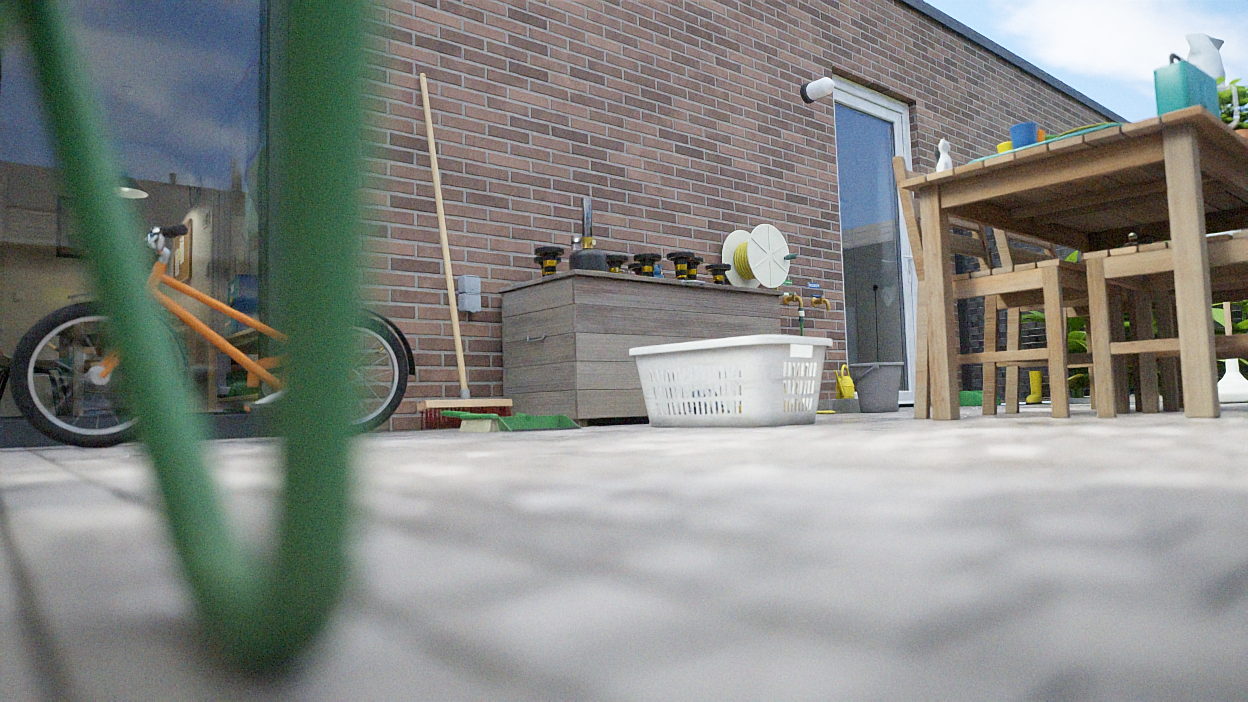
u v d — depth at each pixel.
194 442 0.293
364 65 0.182
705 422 2.435
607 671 0.219
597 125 3.795
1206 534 0.388
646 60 4.031
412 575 0.354
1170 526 0.417
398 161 3.134
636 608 0.285
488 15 3.448
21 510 0.654
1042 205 2.686
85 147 0.346
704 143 4.260
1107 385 2.111
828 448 1.195
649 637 0.248
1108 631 0.237
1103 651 0.219
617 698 0.198
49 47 0.369
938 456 0.970
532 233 3.515
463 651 0.246
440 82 3.276
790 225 4.679
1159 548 0.361
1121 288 2.511
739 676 0.210
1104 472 0.702
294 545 0.185
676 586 0.321
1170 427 1.494
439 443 1.823
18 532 0.520
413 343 3.121
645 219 3.949
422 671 0.223
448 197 3.263
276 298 0.183
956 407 2.389
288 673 0.208
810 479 0.738
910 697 0.191
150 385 0.297
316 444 0.184
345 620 0.201
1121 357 2.491
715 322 3.402
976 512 0.490
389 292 3.072
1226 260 1.922
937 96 5.917
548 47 3.643
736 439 1.595
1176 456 0.847
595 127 3.787
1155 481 0.624
